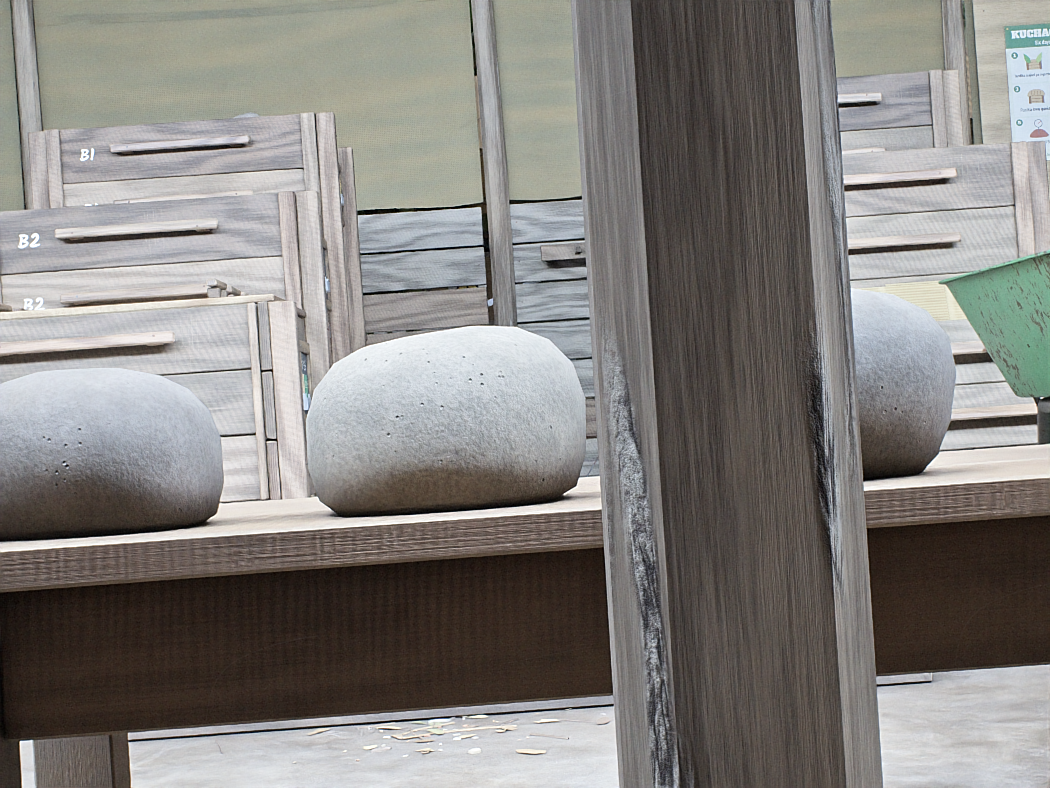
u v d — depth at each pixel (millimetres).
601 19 709
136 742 2221
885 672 1062
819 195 704
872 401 1076
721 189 686
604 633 1058
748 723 689
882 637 1062
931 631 1062
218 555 1022
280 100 7994
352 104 7999
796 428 693
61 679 1053
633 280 702
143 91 7983
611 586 723
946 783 1684
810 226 697
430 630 1057
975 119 8051
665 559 696
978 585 1063
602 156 712
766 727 688
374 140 8000
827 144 712
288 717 1055
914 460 1107
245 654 1055
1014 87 8024
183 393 1110
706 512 691
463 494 1068
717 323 688
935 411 1101
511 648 1057
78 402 1068
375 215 7988
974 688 2184
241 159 5776
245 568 1023
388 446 1066
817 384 696
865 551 723
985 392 4159
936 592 1062
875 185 4985
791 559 692
